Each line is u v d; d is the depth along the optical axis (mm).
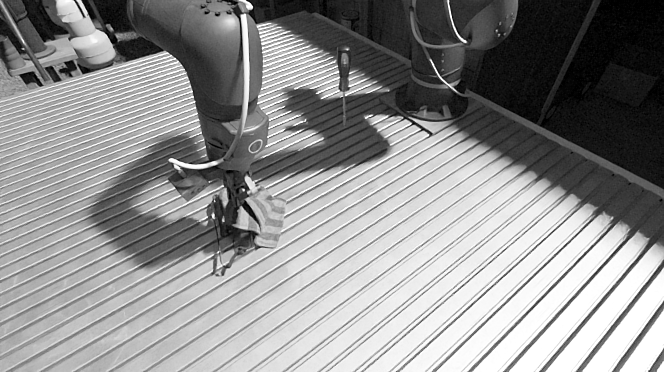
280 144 912
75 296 626
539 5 1373
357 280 633
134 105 1062
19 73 1804
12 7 1708
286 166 854
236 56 390
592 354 547
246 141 459
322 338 563
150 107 1051
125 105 1063
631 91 2437
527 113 1871
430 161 868
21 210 774
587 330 561
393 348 549
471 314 584
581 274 630
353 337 563
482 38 633
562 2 1422
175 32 394
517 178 819
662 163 2060
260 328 577
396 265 666
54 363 550
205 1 390
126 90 1125
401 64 1198
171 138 948
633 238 680
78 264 673
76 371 543
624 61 2389
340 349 550
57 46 1972
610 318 573
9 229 738
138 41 3438
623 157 2105
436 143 905
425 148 886
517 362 530
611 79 2495
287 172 837
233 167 526
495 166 832
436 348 548
